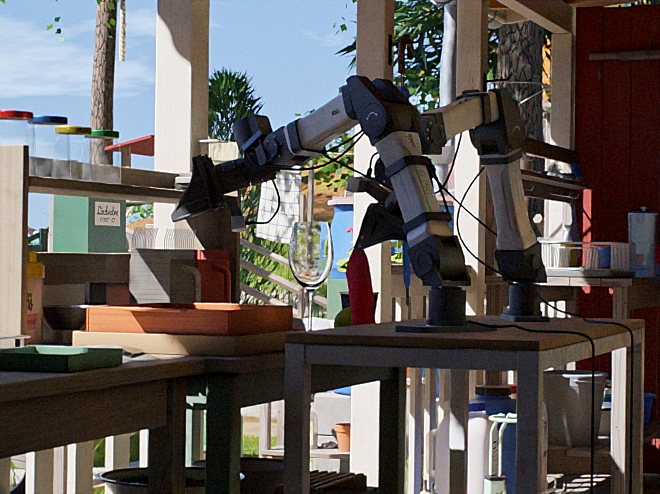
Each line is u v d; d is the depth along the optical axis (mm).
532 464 2464
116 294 3336
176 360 2483
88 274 3185
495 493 4570
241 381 2606
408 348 2532
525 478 2467
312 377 2926
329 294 5109
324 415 6914
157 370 2396
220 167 3022
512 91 12307
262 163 2984
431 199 2765
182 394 2522
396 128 2778
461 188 5779
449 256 2726
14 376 2117
